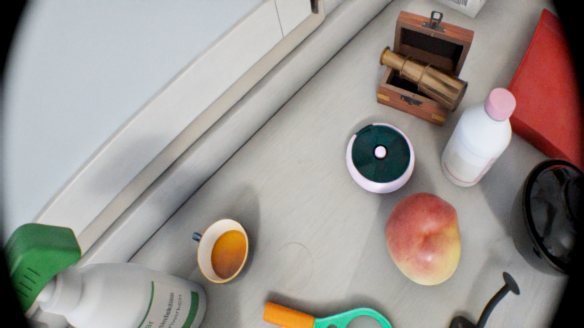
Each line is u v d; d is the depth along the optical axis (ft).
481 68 1.276
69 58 0.662
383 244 1.037
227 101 1.189
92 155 0.854
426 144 1.172
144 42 0.793
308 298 1.012
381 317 0.899
